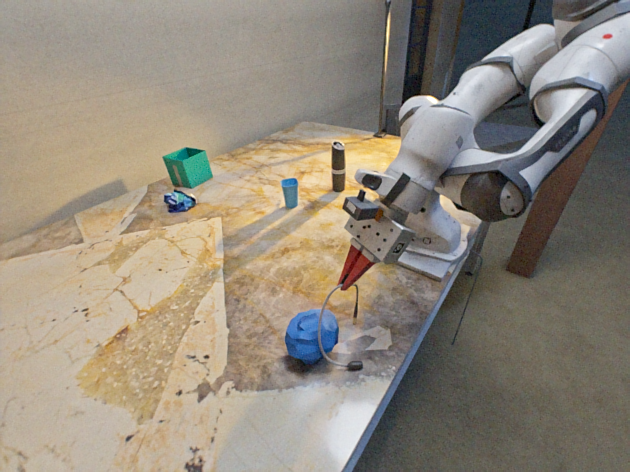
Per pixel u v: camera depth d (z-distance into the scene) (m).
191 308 0.749
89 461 0.493
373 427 0.963
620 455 1.063
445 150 0.460
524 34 0.631
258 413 0.541
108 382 0.602
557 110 0.448
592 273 1.777
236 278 0.828
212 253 0.924
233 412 0.544
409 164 0.477
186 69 1.381
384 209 0.506
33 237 1.047
